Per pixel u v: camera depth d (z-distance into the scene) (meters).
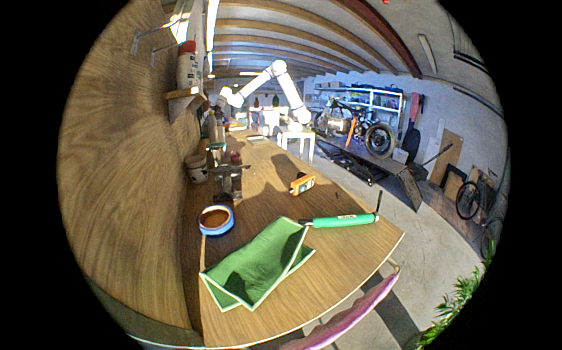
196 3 0.302
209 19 0.741
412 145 2.599
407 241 1.004
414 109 2.239
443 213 1.182
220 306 0.136
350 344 0.294
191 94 0.282
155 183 0.191
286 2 0.869
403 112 2.661
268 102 6.761
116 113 0.074
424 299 0.345
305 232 0.286
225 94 1.177
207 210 0.324
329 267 0.221
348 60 2.852
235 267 0.206
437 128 1.870
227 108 5.970
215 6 0.559
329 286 0.184
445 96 1.377
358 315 0.140
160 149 0.235
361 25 1.092
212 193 0.422
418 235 1.024
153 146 0.198
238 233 0.294
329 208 0.380
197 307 0.124
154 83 0.175
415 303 0.371
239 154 0.734
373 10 0.634
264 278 0.194
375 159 2.088
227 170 0.472
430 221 1.148
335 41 1.902
